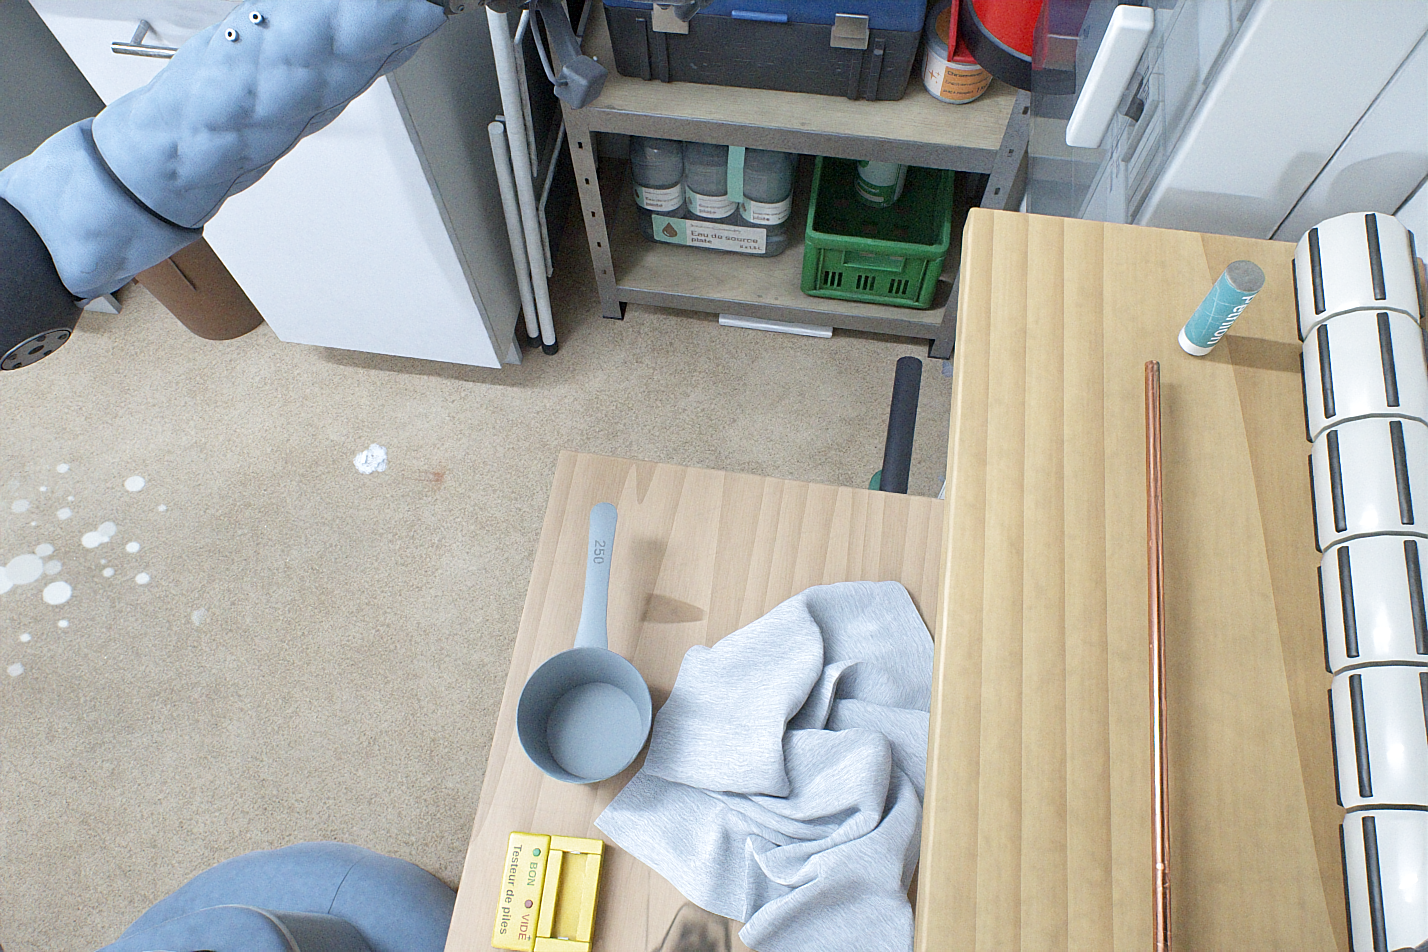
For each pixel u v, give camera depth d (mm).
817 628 750
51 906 1508
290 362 1865
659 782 736
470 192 1464
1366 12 402
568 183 1691
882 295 1754
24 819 1557
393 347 1720
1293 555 411
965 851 369
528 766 745
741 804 709
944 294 1785
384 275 1523
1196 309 433
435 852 1530
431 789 1566
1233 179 491
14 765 1589
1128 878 365
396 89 1184
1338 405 402
